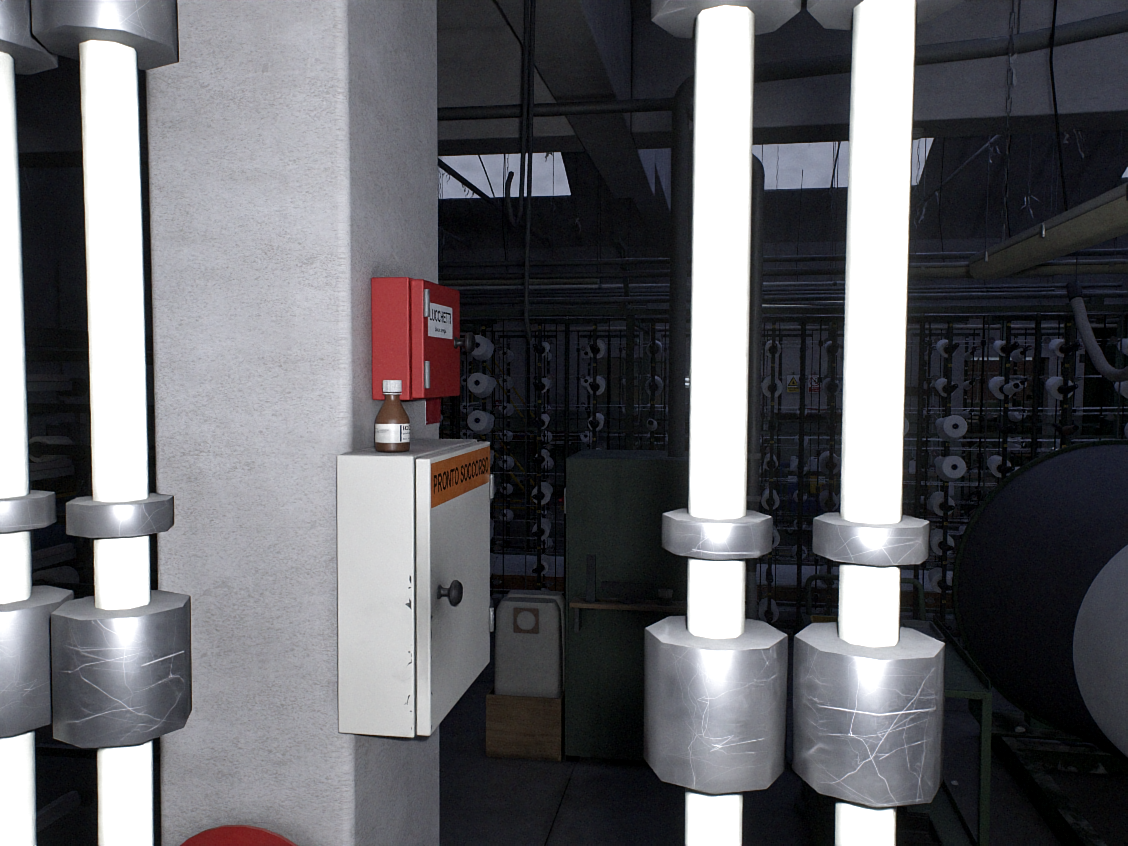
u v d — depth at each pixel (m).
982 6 4.881
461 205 13.749
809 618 4.106
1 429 0.388
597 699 4.495
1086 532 3.740
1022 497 4.296
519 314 6.865
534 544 9.174
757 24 0.347
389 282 1.398
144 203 11.115
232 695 1.384
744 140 0.334
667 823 3.945
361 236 1.367
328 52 1.306
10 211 0.388
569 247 14.326
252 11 1.320
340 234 1.319
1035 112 4.868
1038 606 3.810
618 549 4.438
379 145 1.434
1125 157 11.828
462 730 4.955
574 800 4.151
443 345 1.495
